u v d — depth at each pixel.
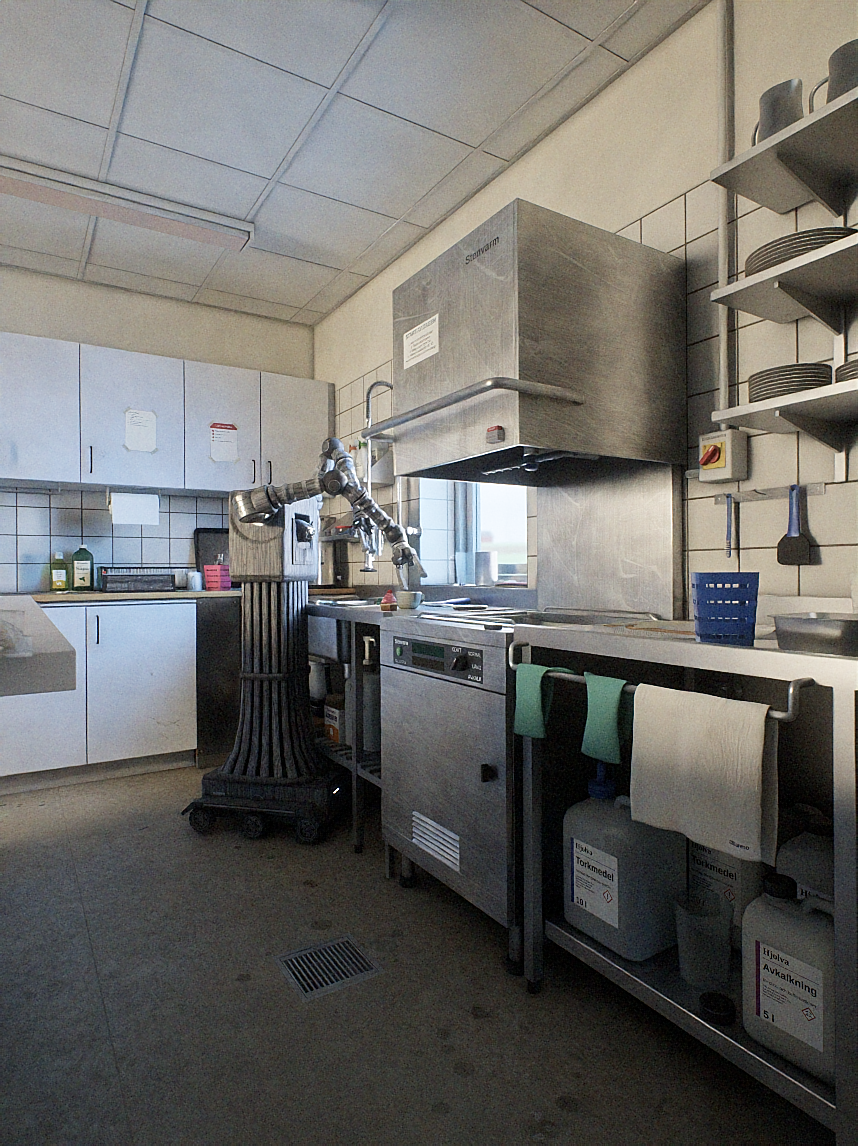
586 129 2.297
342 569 4.012
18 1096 1.271
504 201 2.680
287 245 3.283
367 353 3.719
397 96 2.259
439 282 1.912
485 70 2.145
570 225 1.710
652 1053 1.372
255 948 1.766
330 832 2.550
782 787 1.725
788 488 1.700
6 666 0.620
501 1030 1.444
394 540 2.513
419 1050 1.385
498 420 1.684
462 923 1.884
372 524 2.635
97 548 3.696
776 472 1.731
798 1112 1.221
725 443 1.771
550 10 1.917
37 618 1.111
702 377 1.915
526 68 2.137
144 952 1.751
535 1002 1.537
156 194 2.833
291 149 2.533
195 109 2.316
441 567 3.314
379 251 3.351
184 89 2.220
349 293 3.853
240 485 3.763
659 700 1.159
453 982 1.614
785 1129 1.184
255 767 2.535
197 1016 1.497
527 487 2.568
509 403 1.646
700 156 1.918
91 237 3.185
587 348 1.740
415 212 2.989
